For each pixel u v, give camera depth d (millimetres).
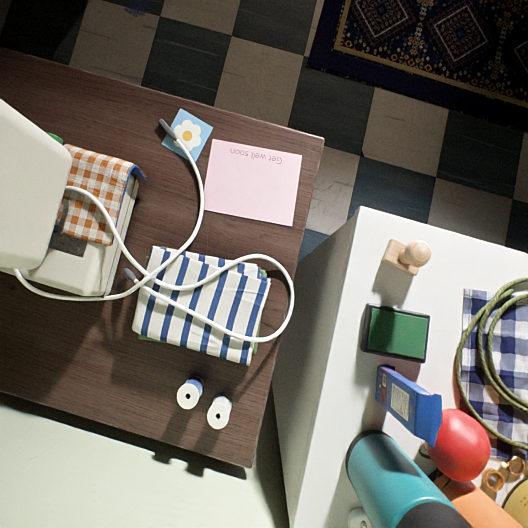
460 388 398
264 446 654
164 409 517
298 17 1369
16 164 293
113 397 519
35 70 567
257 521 433
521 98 1334
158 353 525
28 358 525
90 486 407
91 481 416
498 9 1367
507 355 404
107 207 464
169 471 484
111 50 1357
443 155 1316
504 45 1353
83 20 1369
